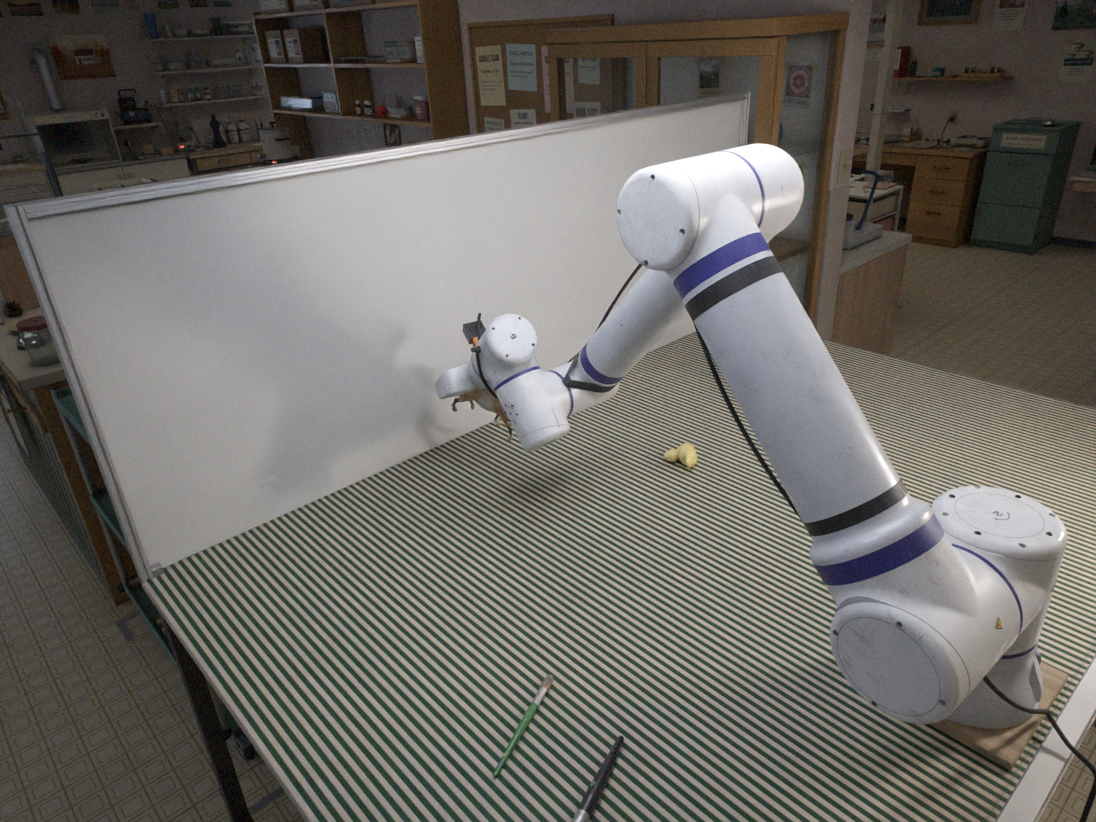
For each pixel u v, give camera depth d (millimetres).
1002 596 932
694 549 1463
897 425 1858
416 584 1411
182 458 1456
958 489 1078
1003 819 960
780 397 943
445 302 1765
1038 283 5382
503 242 1830
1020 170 5814
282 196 1438
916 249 6280
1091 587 1321
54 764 2171
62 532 3204
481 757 1070
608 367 1431
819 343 963
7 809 2053
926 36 6385
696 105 2127
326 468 1679
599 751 1070
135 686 2415
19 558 3056
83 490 2572
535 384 1446
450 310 1782
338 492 1709
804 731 1083
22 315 2923
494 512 1608
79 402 1289
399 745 1095
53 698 2390
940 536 920
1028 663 1049
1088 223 5994
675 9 2949
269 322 1493
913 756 1041
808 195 2783
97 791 2085
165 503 1459
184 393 1422
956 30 6214
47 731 2277
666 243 975
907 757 1040
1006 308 4981
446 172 1665
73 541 3142
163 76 7970
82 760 2178
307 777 1057
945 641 861
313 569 1466
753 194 1006
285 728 1133
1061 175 5890
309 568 1469
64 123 7361
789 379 938
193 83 8188
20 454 3843
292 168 1416
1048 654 1191
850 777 1016
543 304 1980
